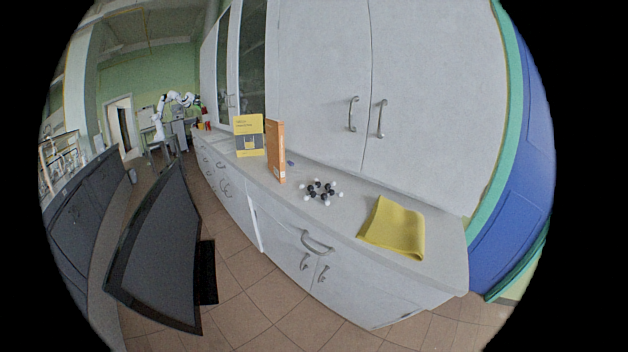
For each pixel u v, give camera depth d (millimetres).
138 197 1356
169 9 1143
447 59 168
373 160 433
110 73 1223
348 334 426
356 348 329
